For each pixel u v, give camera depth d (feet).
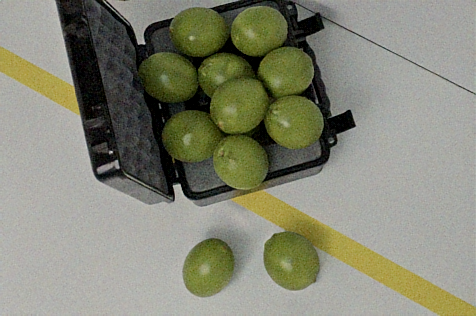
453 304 3.802
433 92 4.117
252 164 3.569
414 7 3.697
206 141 3.632
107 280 3.829
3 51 4.172
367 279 3.836
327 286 3.825
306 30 4.050
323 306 3.797
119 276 3.834
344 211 3.932
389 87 4.124
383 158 4.012
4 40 4.191
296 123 3.628
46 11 4.240
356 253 3.871
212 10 3.856
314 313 3.788
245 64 3.792
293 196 3.953
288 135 3.640
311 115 3.659
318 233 3.899
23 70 4.141
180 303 3.798
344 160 4.008
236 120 3.587
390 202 3.946
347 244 3.884
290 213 3.927
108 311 3.786
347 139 4.040
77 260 3.856
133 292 3.812
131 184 3.259
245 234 3.897
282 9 4.003
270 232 3.900
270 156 3.780
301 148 3.712
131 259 3.858
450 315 3.787
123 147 3.270
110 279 3.830
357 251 3.874
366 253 3.871
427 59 4.059
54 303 3.796
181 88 3.705
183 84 3.706
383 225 3.913
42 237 3.888
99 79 3.246
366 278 3.837
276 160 3.774
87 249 3.872
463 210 3.936
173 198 3.663
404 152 4.022
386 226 3.911
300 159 3.776
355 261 3.860
